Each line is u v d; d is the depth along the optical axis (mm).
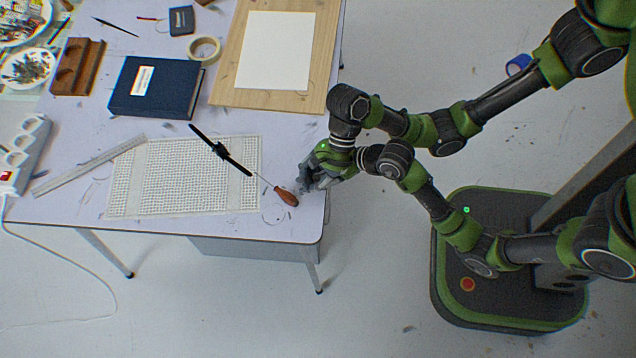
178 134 1249
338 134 970
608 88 2162
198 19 1436
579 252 792
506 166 1997
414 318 1726
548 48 1016
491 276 1121
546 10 2391
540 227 1497
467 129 1122
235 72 1323
